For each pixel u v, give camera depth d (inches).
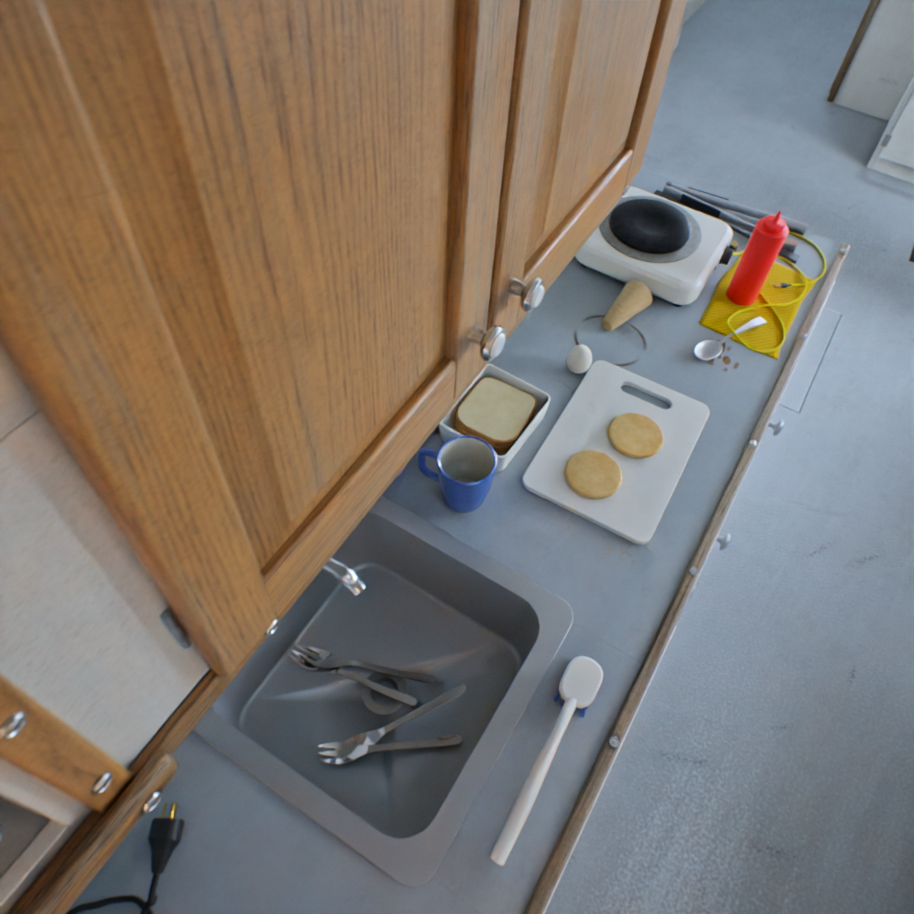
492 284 25.39
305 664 43.56
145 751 19.77
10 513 12.13
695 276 52.83
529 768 35.49
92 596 15.00
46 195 9.25
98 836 18.08
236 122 11.53
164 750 19.95
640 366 50.95
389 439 23.21
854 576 82.80
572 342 51.96
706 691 74.45
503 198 22.61
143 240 11.44
